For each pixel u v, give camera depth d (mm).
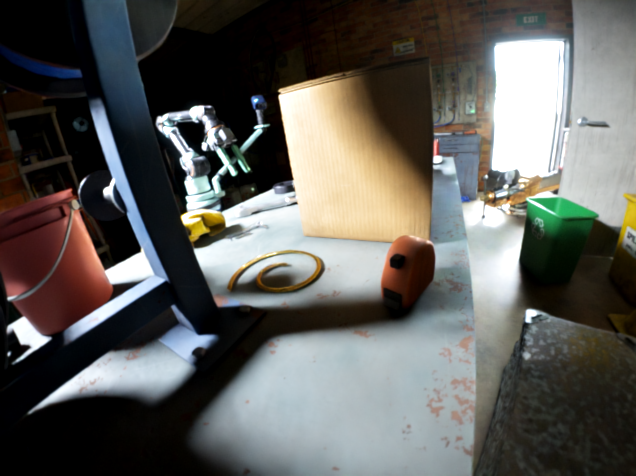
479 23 2261
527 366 574
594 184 1214
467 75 2582
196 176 838
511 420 460
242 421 163
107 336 172
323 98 343
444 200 554
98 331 166
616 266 1094
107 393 188
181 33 3564
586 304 1043
